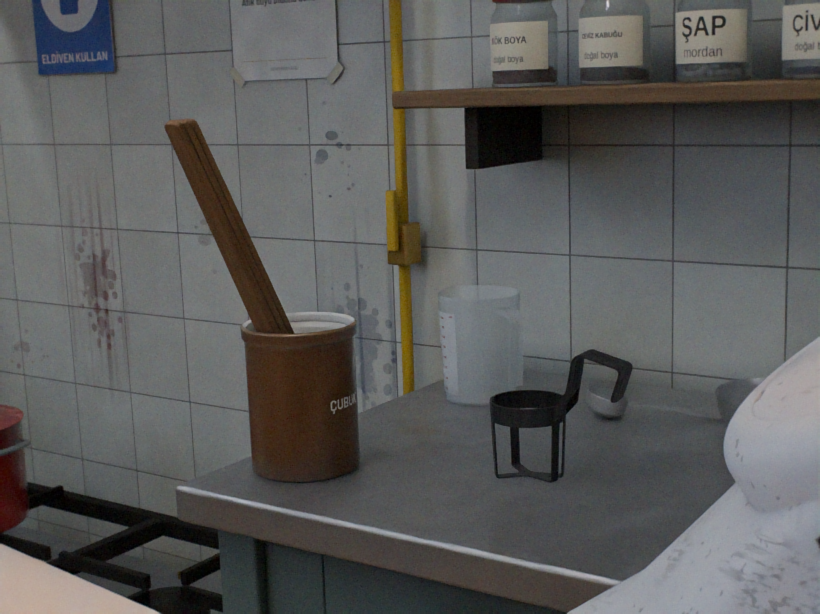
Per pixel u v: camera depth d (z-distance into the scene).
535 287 1.720
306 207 1.928
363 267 1.885
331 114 1.868
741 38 1.377
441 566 1.112
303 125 1.903
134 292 2.185
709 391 1.600
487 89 1.481
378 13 1.788
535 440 1.412
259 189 1.976
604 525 1.139
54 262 2.294
